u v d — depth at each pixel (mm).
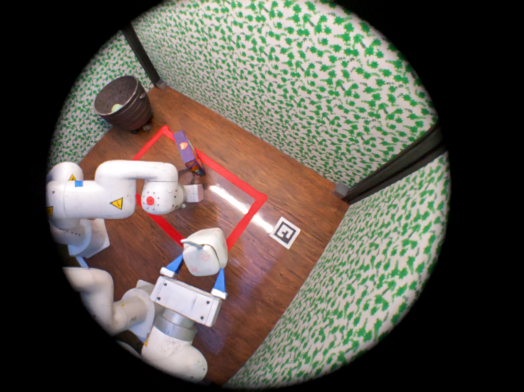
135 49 643
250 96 540
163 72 759
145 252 601
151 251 601
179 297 303
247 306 529
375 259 287
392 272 226
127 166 342
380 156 403
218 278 336
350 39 247
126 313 386
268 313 519
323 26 256
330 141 480
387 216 335
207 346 494
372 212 412
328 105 389
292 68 368
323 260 518
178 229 621
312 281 487
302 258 566
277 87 442
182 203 460
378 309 203
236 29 363
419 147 277
